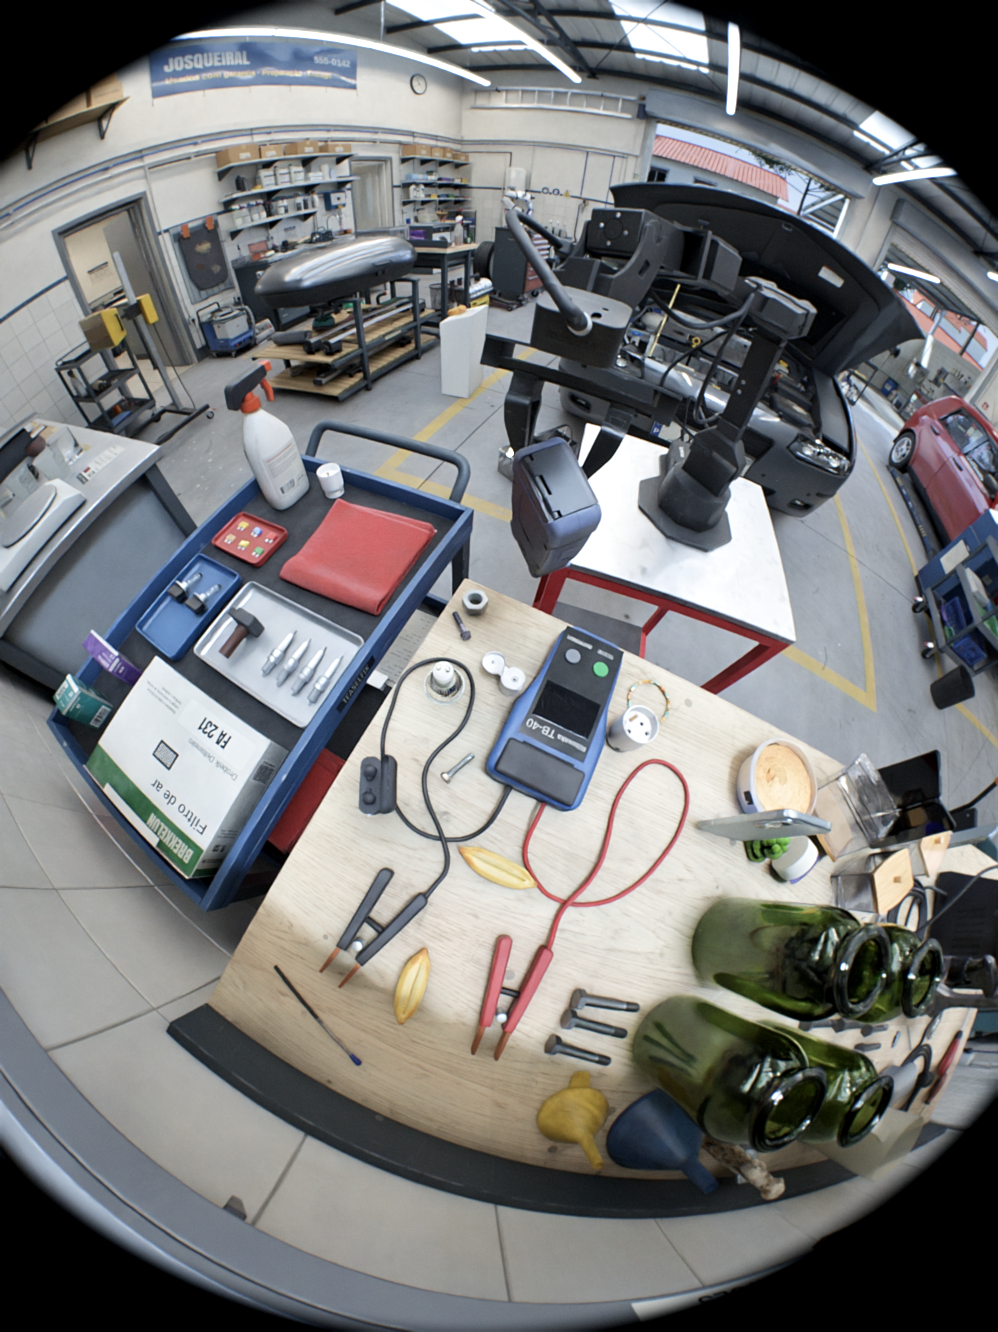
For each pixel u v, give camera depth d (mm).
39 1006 116
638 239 146
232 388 436
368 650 499
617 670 430
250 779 402
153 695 431
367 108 1778
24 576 523
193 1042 204
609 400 234
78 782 517
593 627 1261
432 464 2000
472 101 2341
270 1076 218
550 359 2809
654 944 326
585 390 235
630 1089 246
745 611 566
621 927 336
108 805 379
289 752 467
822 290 907
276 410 2318
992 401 1890
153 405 2230
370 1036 277
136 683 463
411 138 2614
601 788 405
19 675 629
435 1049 275
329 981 302
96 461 697
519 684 430
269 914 328
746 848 366
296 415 2270
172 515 855
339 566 589
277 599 563
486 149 3241
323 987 298
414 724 431
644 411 230
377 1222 93
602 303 147
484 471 1984
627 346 1487
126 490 709
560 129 2568
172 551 932
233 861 370
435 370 2595
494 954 320
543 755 377
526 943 330
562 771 370
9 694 514
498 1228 107
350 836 373
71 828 385
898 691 1474
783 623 560
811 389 1443
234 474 1972
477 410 2297
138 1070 138
